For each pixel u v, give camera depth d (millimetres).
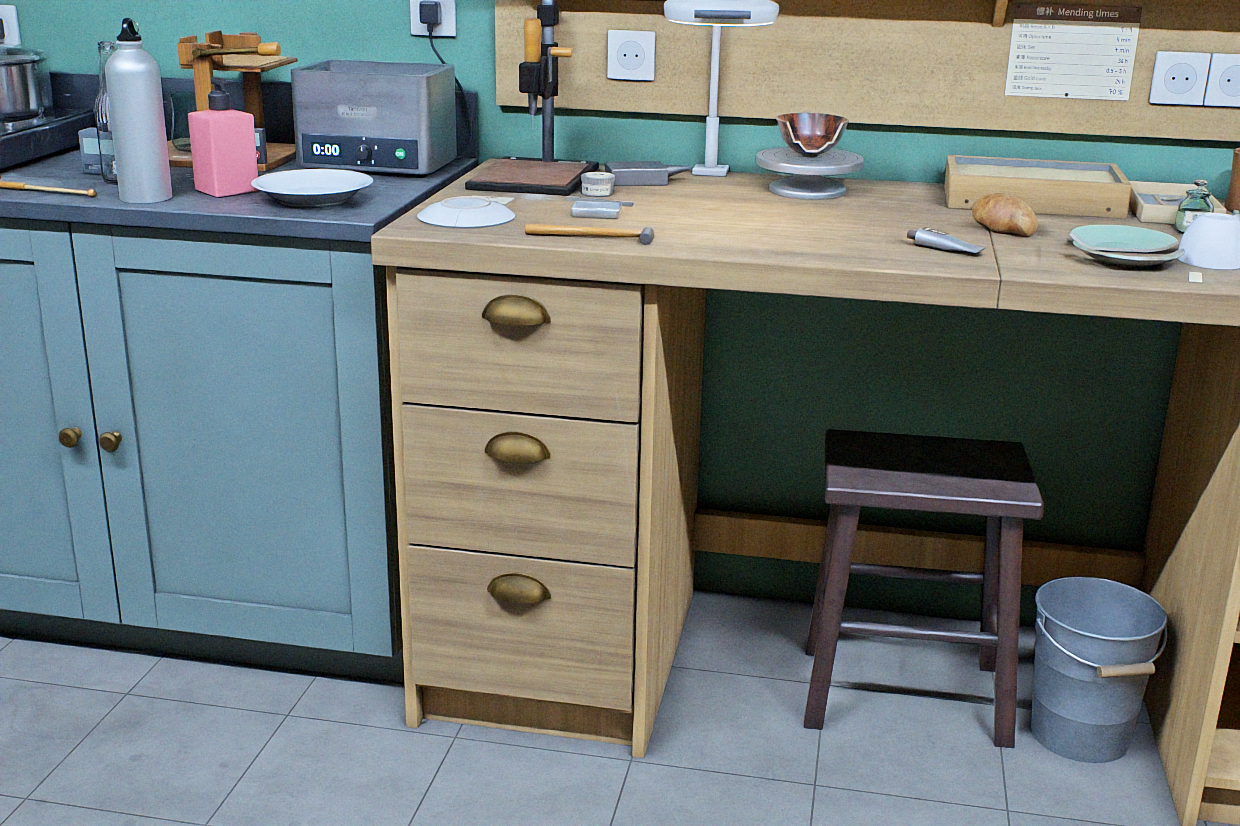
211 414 2258
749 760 2252
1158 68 2252
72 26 2623
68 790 2146
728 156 2468
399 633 2369
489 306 1996
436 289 2009
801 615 2701
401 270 2009
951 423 2563
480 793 2158
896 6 2305
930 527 2645
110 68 2084
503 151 2545
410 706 2304
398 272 2011
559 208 2171
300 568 2331
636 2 2385
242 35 2493
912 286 1860
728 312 2571
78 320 2234
